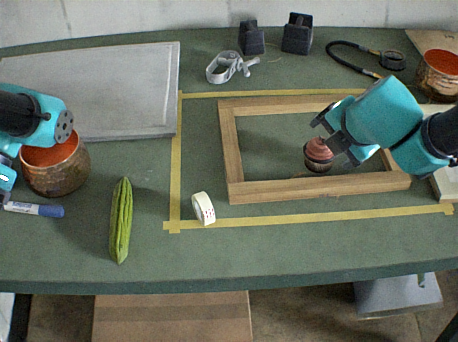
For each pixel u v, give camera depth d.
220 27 1.315
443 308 1.434
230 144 0.949
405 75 1.164
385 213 0.857
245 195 0.861
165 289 0.783
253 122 1.031
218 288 0.788
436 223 0.838
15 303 1.503
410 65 1.198
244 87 1.117
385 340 1.370
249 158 0.957
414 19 1.326
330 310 1.453
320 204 0.875
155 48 1.212
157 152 0.969
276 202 0.879
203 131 1.012
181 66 1.180
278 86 1.120
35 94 0.640
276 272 0.776
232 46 1.243
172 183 0.911
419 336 1.370
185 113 1.053
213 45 1.247
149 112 1.032
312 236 0.825
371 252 0.799
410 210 0.861
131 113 1.030
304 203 0.877
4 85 0.688
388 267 0.784
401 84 0.651
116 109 1.041
